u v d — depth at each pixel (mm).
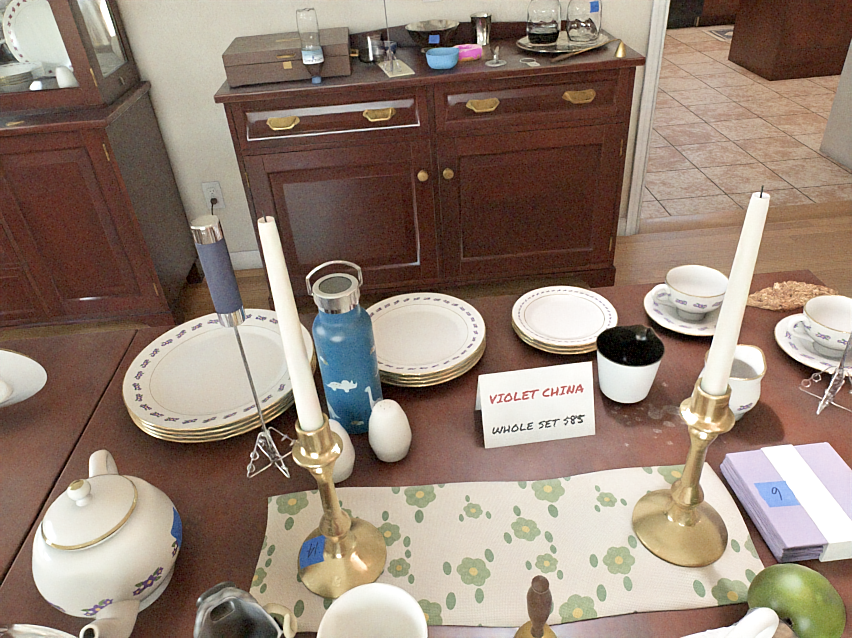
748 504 673
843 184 2990
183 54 2249
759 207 456
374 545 666
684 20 5901
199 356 939
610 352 853
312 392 534
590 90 1941
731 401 763
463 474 754
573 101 1922
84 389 940
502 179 2093
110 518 590
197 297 2574
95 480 627
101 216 2098
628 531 672
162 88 2310
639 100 2421
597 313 965
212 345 960
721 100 4131
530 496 719
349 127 1978
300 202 2103
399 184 2085
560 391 776
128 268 2217
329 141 1992
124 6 2154
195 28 2203
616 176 2106
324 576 639
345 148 2007
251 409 818
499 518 697
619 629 588
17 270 2192
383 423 747
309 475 770
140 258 2189
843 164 3164
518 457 770
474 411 841
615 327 840
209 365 919
